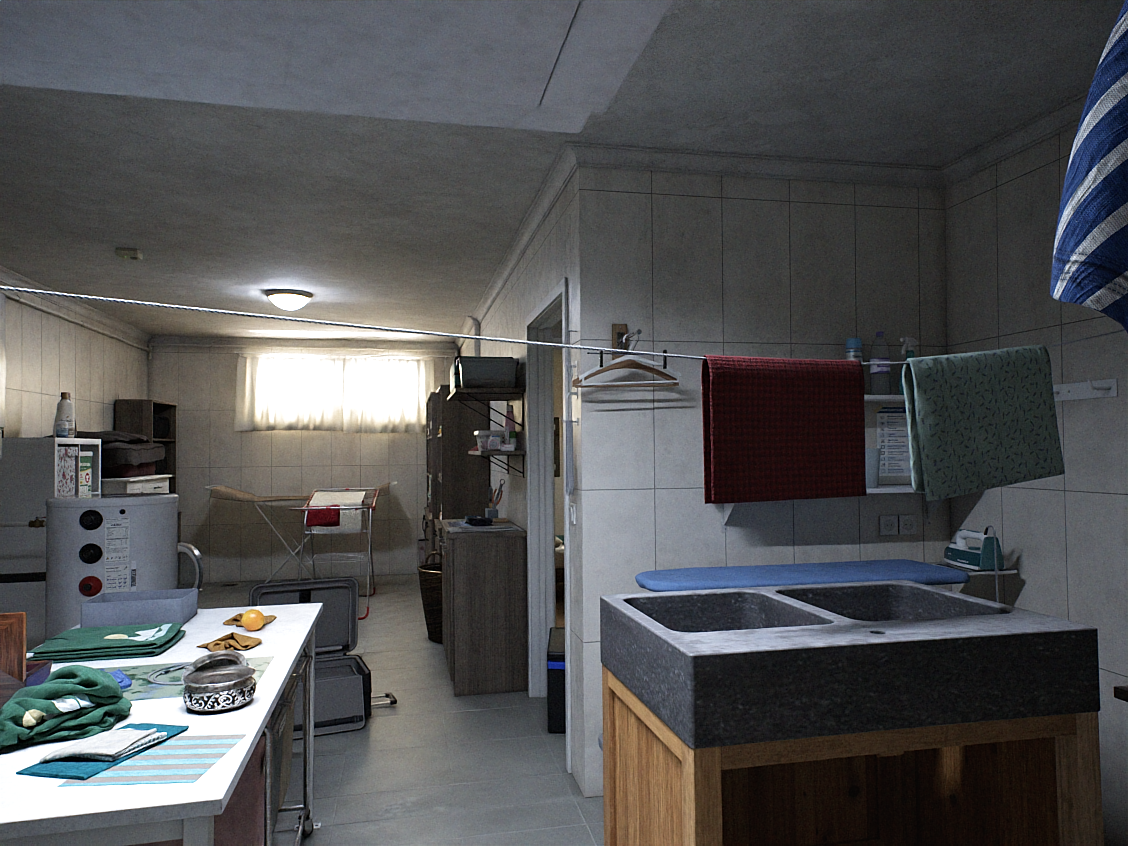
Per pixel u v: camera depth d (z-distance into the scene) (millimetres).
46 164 3350
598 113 2852
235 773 1430
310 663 2914
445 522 5117
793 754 1666
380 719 4059
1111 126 488
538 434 4421
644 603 2252
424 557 8627
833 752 1688
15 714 1558
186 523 8316
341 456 8650
